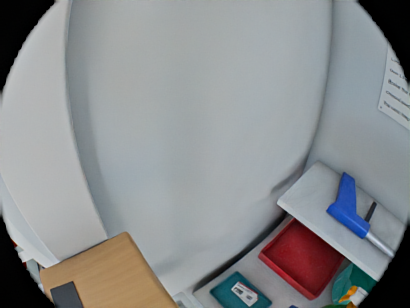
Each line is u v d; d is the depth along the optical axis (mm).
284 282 432
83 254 96
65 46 51
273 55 216
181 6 121
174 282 368
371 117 308
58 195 75
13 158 51
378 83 259
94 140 135
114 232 191
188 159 212
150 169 185
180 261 325
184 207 249
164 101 160
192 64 158
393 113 248
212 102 194
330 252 475
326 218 337
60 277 77
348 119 366
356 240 277
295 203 379
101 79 117
